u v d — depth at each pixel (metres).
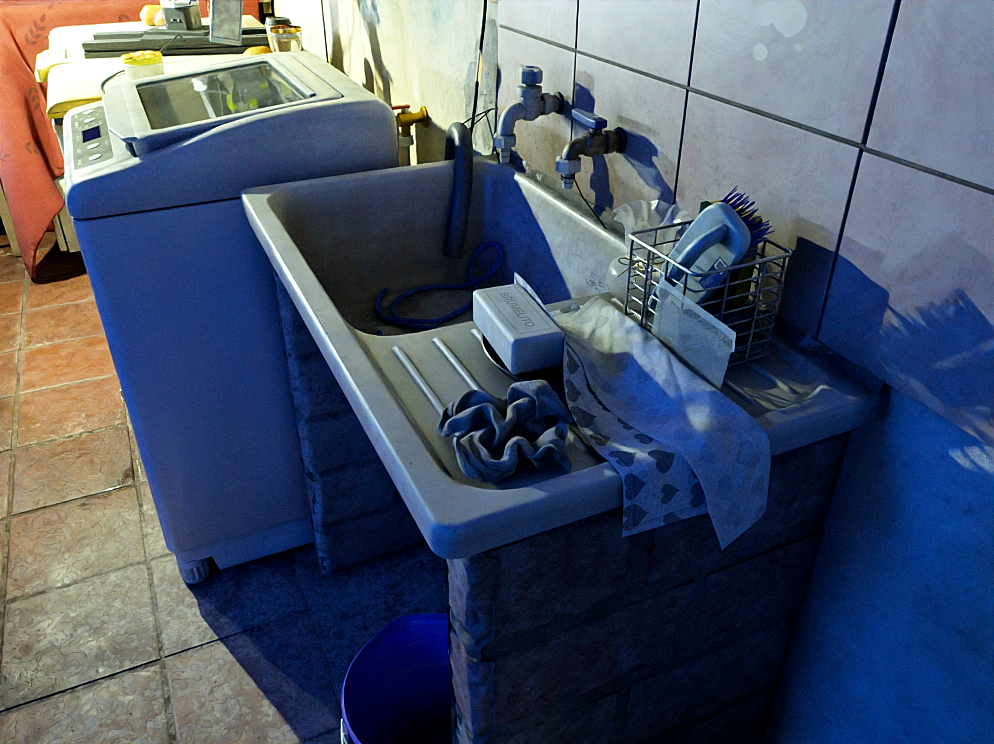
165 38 2.129
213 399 1.538
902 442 0.784
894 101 0.697
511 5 1.287
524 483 0.683
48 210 2.854
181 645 1.610
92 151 1.384
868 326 0.776
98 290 1.356
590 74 1.123
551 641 0.791
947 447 0.738
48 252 3.291
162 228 1.347
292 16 2.750
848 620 0.908
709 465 0.700
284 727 1.455
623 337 0.837
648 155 1.041
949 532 0.757
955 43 0.636
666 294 0.825
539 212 1.293
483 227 1.435
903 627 0.836
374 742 1.284
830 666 0.954
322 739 1.437
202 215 1.364
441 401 0.793
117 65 2.056
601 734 0.920
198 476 1.605
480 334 0.898
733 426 0.720
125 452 2.149
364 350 0.878
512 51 1.319
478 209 1.428
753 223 0.814
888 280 0.743
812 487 0.853
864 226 0.755
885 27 0.688
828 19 0.740
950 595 0.772
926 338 0.720
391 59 1.912
